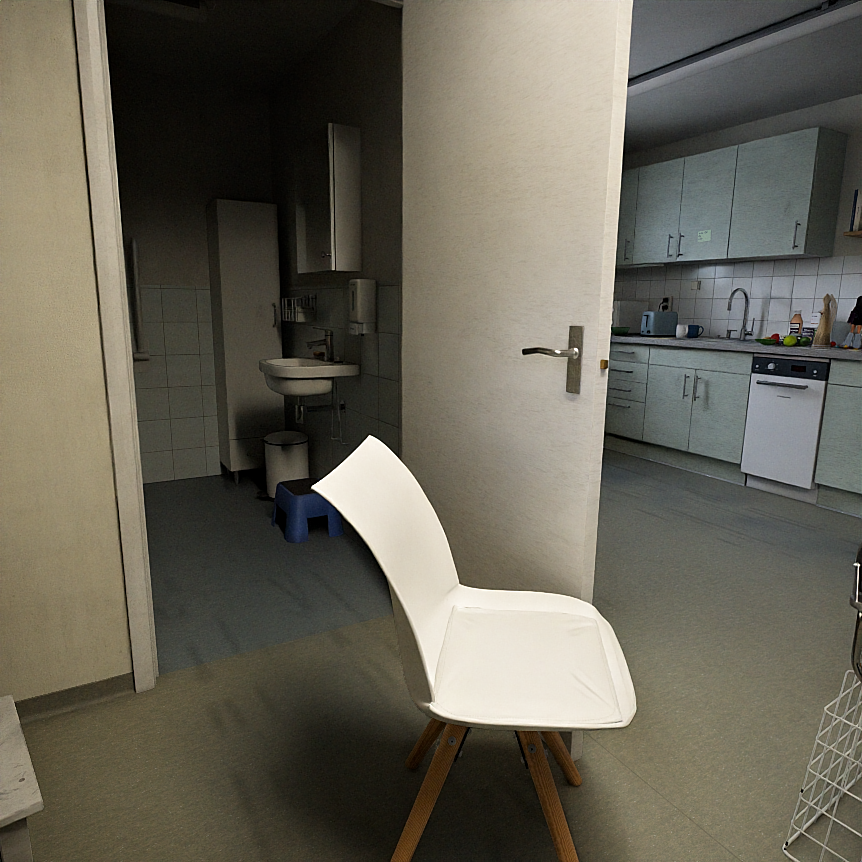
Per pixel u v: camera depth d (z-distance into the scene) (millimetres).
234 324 3670
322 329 3058
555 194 1395
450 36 1668
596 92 1269
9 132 1441
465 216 1688
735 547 2976
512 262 1542
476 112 1605
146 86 3511
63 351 1574
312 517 2989
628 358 4676
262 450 3891
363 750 1586
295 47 3145
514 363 1572
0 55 1408
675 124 4367
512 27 1461
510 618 1363
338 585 2517
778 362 3672
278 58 3290
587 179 1312
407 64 1861
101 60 1497
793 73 3389
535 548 1571
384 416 2789
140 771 1502
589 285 1336
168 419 3880
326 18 2820
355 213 2803
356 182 2780
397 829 1347
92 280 1579
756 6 2646
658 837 1335
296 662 1972
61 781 1466
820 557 2868
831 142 3680
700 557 2851
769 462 3779
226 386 3711
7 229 1472
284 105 3607
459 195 1702
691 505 3605
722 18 2762
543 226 1437
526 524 1592
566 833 1129
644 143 4884
